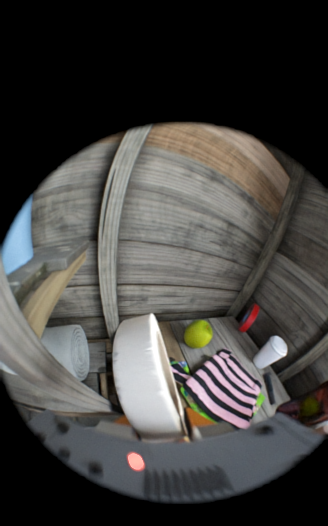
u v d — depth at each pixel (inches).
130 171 4.58
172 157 5.06
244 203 10.49
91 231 8.17
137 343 2.40
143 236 10.90
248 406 9.62
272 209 11.63
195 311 22.87
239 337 20.38
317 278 10.33
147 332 2.62
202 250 14.54
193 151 4.77
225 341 18.69
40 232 4.80
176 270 15.28
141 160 4.66
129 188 6.73
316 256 9.59
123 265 12.18
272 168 5.67
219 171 7.03
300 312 13.50
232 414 8.62
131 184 6.46
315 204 5.85
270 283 18.31
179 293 18.08
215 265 16.66
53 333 8.07
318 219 6.80
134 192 7.04
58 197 3.65
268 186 8.34
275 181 7.56
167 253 13.07
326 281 8.95
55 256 4.00
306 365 10.81
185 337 15.03
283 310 16.48
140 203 8.12
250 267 19.77
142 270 13.59
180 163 5.78
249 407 9.46
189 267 15.58
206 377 11.66
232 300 24.60
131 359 2.16
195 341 14.04
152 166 5.52
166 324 18.01
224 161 5.87
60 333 8.46
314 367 10.39
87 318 14.52
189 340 14.46
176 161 5.52
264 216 12.33
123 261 11.83
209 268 16.76
